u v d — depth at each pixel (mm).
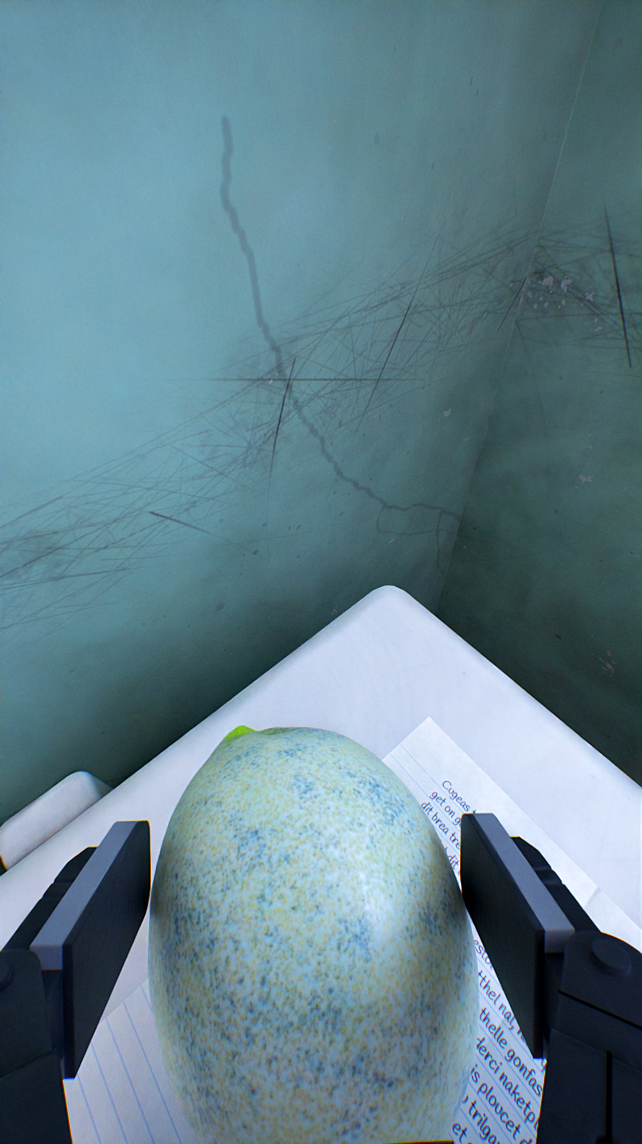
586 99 374
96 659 396
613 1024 62
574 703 788
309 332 341
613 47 348
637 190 380
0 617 313
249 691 247
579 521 589
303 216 287
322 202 290
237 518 408
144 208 232
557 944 79
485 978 173
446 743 224
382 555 645
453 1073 90
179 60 208
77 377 257
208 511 380
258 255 283
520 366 538
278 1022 84
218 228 259
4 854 223
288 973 87
